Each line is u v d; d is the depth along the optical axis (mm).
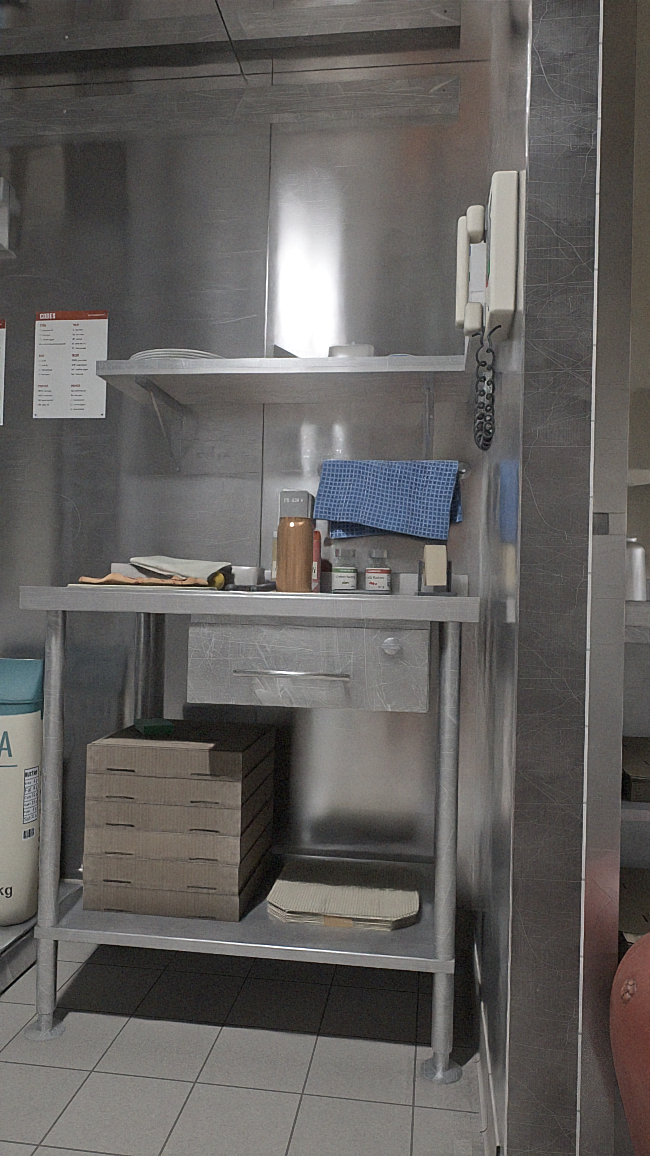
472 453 2050
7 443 2216
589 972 1151
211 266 2147
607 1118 1146
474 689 2041
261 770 1831
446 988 1490
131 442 2169
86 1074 1473
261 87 2089
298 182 2119
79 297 2194
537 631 1096
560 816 1089
